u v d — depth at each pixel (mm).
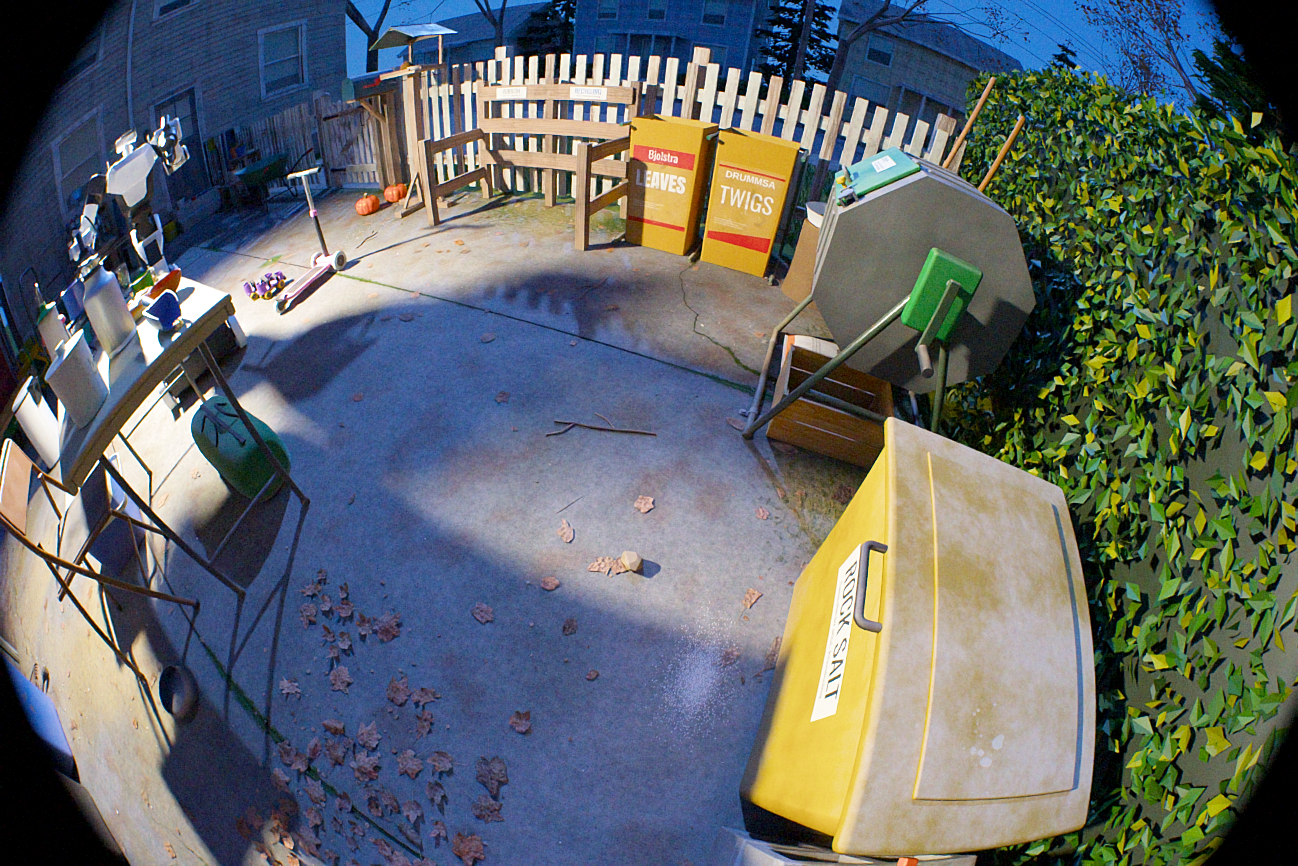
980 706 356
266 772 495
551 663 891
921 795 289
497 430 1349
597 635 954
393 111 2508
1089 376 718
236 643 694
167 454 1007
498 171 2823
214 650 649
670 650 948
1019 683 369
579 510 1188
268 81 3567
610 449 1349
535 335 1710
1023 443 958
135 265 2447
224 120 3149
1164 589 338
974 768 301
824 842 617
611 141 2079
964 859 326
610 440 1374
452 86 2372
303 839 405
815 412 1319
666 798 701
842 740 424
